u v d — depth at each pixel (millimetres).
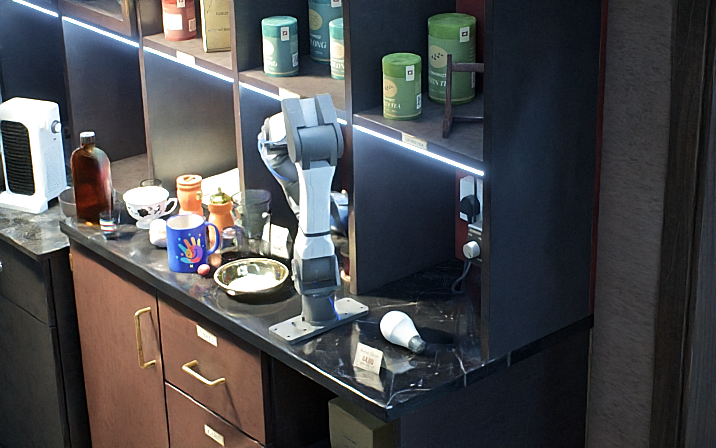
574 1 2496
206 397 3004
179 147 3433
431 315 2806
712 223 2549
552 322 2719
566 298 2726
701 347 2643
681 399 2676
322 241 2703
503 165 2499
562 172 2610
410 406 2520
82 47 3614
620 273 2716
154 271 3025
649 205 2613
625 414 2808
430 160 2919
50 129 3515
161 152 3403
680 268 2579
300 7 3068
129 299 3156
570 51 2527
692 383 2659
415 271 2986
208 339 2927
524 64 2459
